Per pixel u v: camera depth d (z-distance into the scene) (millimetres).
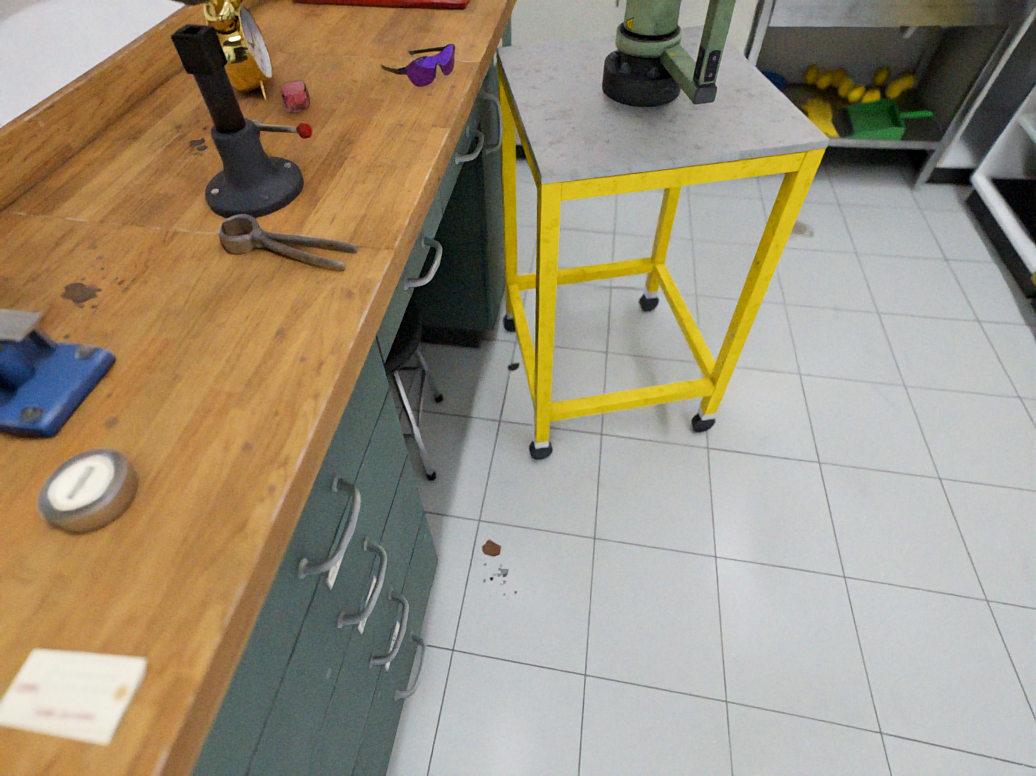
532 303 2018
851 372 1775
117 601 458
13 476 536
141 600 458
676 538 1448
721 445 1620
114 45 992
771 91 1106
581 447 1631
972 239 2164
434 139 917
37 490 526
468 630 1322
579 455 1614
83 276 721
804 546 1424
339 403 614
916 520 1459
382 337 805
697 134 1012
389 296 736
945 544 1418
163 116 994
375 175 853
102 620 449
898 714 1191
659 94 1068
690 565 1403
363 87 1048
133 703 411
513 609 1349
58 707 408
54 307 685
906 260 2103
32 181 852
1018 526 1443
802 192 1059
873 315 1929
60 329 661
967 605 1325
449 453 1632
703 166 983
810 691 1221
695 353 1581
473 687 1246
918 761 1141
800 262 2116
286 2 1347
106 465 509
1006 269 2050
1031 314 1906
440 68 1048
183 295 693
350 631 798
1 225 794
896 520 1461
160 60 1064
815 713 1195
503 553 1438
